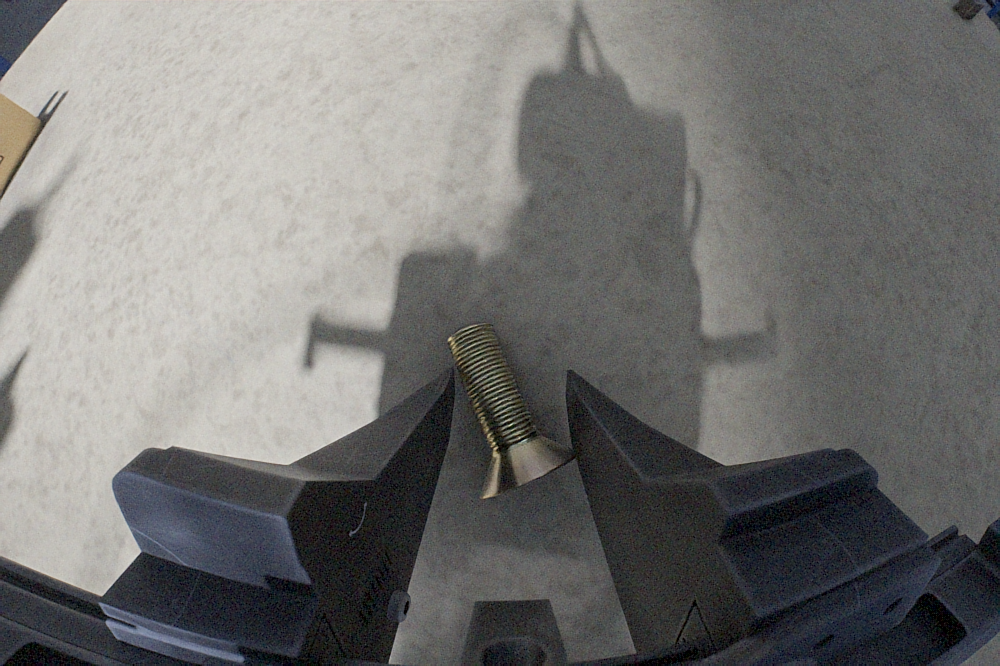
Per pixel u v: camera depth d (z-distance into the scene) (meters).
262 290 0.117
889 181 0.172
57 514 0.058
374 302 0.122
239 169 0.139
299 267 0.124
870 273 0.146
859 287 0.142
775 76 0.197
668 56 0.193
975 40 0.703
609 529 0.066
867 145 0.182
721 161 0.165
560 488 0.100
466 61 0.178
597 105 0.173
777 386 0.121
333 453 0.054
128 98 0.148
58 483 0.063
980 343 0.131
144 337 0.098
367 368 0.111
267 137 0.148
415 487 0.066
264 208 0.132
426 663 0.066
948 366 0.125
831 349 0.128
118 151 0.133
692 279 0.138
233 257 0.121
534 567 0.087
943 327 0.135
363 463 0.053
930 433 0.110
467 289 0.129
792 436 0.112
